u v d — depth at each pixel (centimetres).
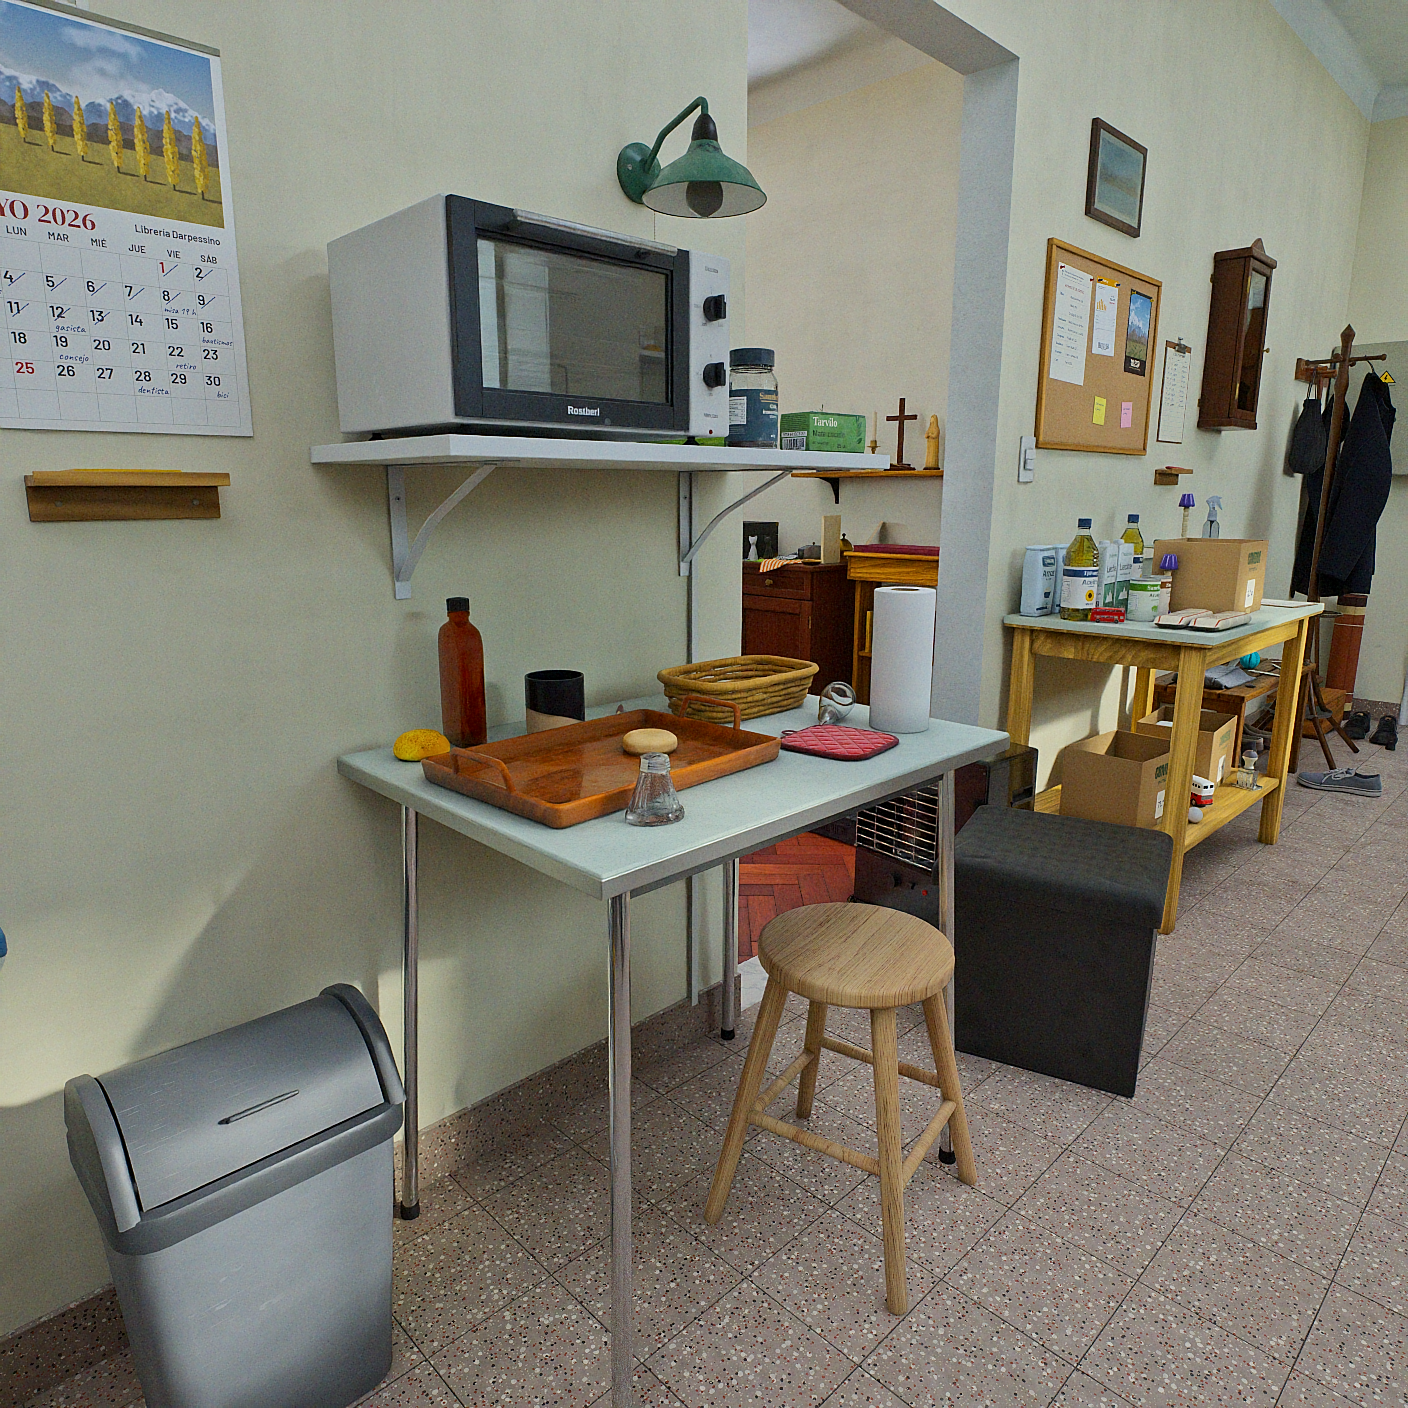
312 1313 110.0
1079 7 241.8
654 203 148.8
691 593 175.8
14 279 99.8
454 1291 134.0
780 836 119.4
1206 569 255.0
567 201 145.8
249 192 114.7
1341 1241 142.4
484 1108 160.3
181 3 106.7
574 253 110.2
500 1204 150.6
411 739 128.9
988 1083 181.7
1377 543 461.2
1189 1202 150.7
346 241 114.9
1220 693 323.0
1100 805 257.0
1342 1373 120.7
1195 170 307.1
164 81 106.4
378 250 109.6
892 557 392.7
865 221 413.5
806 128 428.1
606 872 91.7
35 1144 114.2
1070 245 253.3
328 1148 105.9
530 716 139.2
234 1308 102.8
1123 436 296.3
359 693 134.6
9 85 97.0
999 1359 123.2
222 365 115.3
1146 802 251.8
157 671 115.9
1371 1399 117.1
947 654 264.9
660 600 172.1
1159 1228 145.4
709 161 137.0
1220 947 236.0
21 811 108.1
